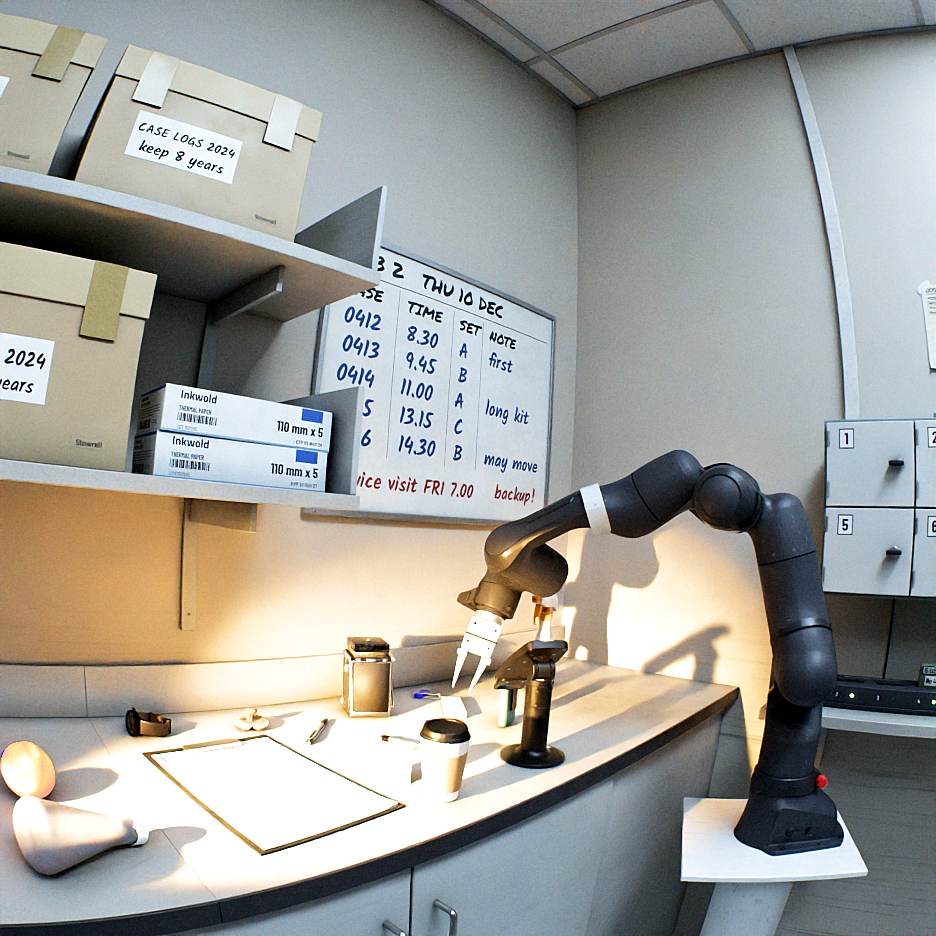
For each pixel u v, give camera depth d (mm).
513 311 1590
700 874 791
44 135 537
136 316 664
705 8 1238
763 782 885
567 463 1778
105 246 723
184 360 982
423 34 1360
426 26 1366
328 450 915
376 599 1289
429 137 1386
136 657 909
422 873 639
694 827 968
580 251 1830
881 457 1009
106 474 627
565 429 1772
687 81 1564
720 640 1423
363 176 1248
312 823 632
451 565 1447
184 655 976
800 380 1333
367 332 1255
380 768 843
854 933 976
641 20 1349
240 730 920
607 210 1766
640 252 1678
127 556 908
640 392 1654
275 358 1116
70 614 827
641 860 1111
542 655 940
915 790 987
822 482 1279
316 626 1180
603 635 1664
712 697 1281
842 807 1111
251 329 1076
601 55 1554
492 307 1531
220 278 881
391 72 1289
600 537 1705
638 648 1583
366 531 1273
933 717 861
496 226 1564
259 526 1095
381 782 792
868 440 1032
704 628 1458
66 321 597
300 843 583
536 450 1655
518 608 1623
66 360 601
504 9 1383
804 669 816
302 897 503
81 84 558
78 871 408
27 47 477
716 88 1493
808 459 1309
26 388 564
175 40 882
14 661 744
